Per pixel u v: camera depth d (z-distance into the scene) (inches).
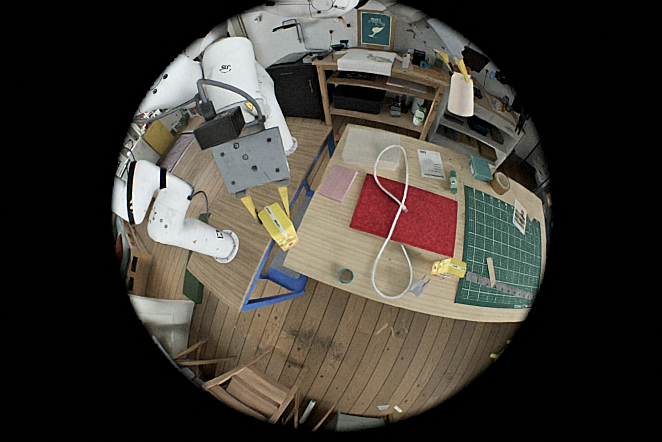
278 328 45.54
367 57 43.26
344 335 43.36
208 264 20.27
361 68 43.80
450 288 16.39
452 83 8.63
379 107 62.39
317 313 46.84
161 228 10.08
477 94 36.58
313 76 55.86
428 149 24.60
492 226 18.28
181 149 92.01
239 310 17.74
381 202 21.51
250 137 7.77
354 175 22.12
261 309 48.35
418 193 21.48
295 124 29.48
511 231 17.35
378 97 71.09
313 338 43.67
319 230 21.05
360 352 40.57
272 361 40.66
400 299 16.84
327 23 43.85
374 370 37.34
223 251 18.83
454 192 20.60
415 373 34.54
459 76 7.67
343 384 36.04
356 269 18.75
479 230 18.42
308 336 44.03
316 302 48.24
